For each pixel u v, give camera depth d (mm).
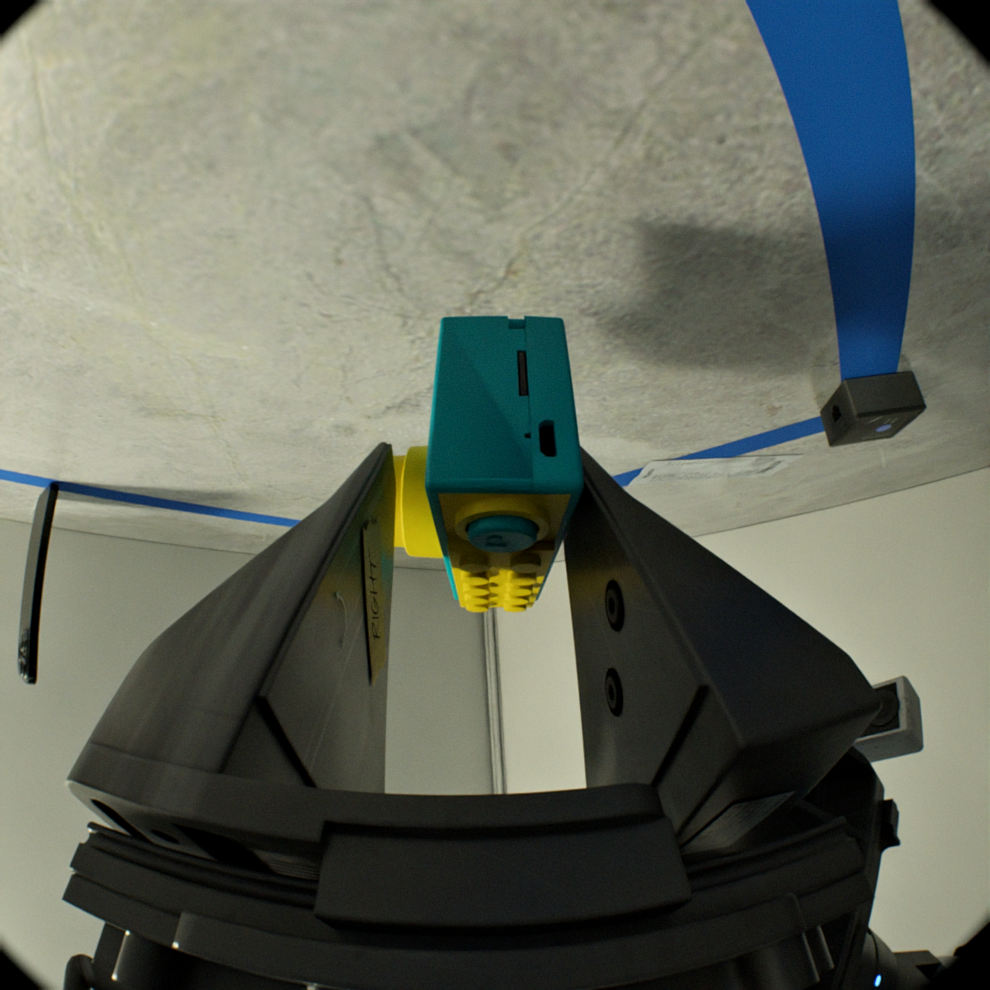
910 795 375
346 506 76
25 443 201
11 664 333
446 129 83
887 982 67
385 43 61
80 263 97
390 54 64
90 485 286
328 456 273
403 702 744
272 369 174
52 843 293
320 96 71
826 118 69
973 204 76
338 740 62
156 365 157
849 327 152
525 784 813
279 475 300
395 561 735
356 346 166
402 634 780
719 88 69
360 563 77
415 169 94
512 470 75
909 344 159
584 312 154
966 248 94
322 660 58
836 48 50
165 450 240
